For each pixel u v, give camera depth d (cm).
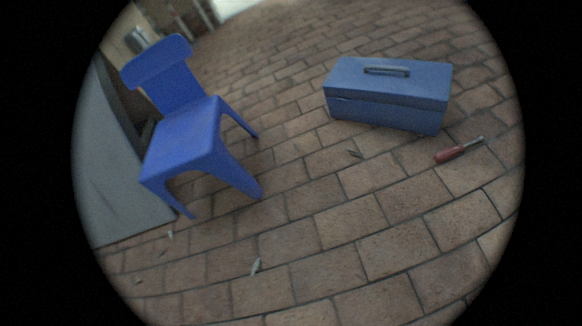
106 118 66.4
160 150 64.4
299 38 140.7
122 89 85.8
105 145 69.6
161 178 58.8
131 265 75.6
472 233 46.8
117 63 78.6
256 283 57.8
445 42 91.2
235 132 102.0
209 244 70.4
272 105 104.7
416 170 61.8
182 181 94.3
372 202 60.9
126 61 85.0
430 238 50.1
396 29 110.2
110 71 77.6
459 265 44.0
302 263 57.3
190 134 63.3
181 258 70.7
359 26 124.9
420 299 43.2
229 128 105.6
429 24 103.9
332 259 55.4
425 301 42.5
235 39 185.1
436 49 90.1
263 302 54.1
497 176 51.7
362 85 66.6
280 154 83.8
